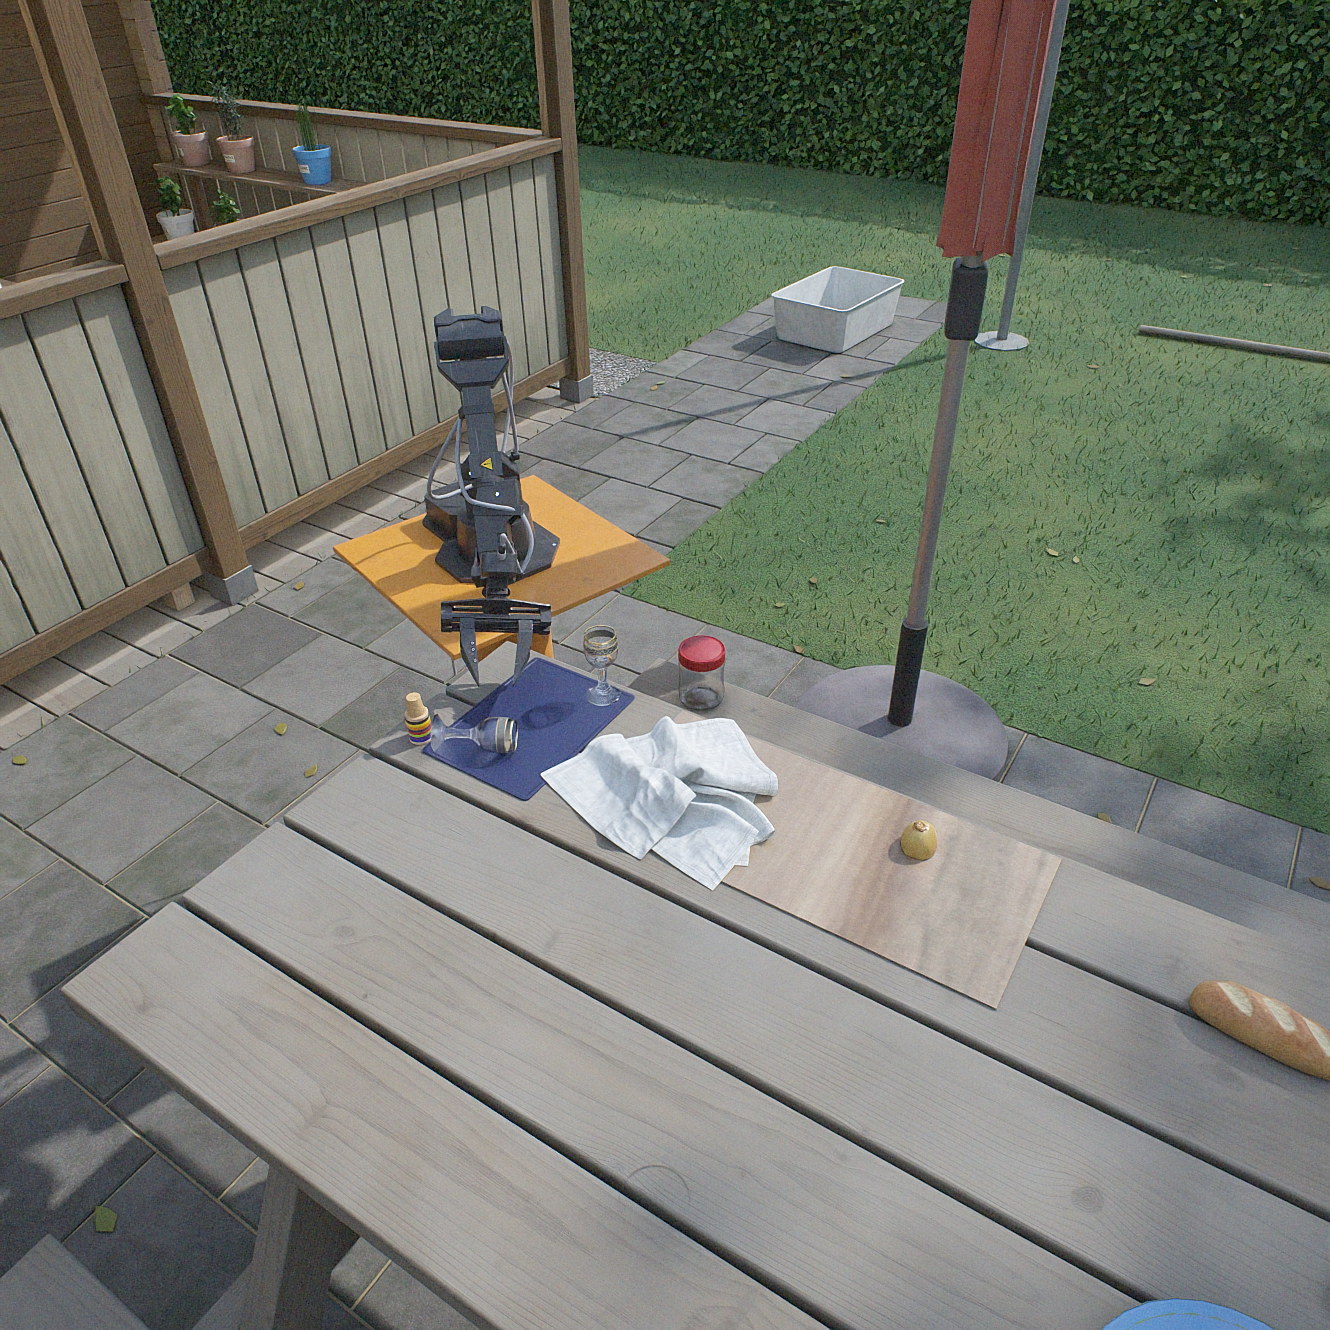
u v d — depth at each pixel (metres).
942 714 2.436
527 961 1.113
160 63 4.593
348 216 2.974
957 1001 1.044
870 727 2.400
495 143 3.784
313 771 2.434
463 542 1.756
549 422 4.018
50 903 2.133
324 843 1.245
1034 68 1.581
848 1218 0.876
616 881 1.180
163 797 2.377
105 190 2.346
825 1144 0.928
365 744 2.513
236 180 4.260
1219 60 5.894
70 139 2.301
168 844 2.260
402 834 1.246
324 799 1.296
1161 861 1.580
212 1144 1.710
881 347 4.599
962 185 1.687
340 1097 0.974
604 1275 0.844
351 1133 0.945
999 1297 0.824
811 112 7.332
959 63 6.698
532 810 1.274
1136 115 6.320
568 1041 1.016
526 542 1.759
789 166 7.627
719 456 3.746
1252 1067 0.979
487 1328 0.830
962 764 2.306
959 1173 0.905
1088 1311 0.815
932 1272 0.840
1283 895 1.522
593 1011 1.043
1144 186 6.450
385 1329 1.485
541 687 1.466
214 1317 1.133
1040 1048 1.000
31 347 2.351
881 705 2.461
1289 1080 0.968
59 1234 1.598
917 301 5.102
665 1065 0.994
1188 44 5.924
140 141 4.716
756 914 1.138
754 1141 0.932
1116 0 6.031
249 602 3.030
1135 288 5.151
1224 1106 0.949
